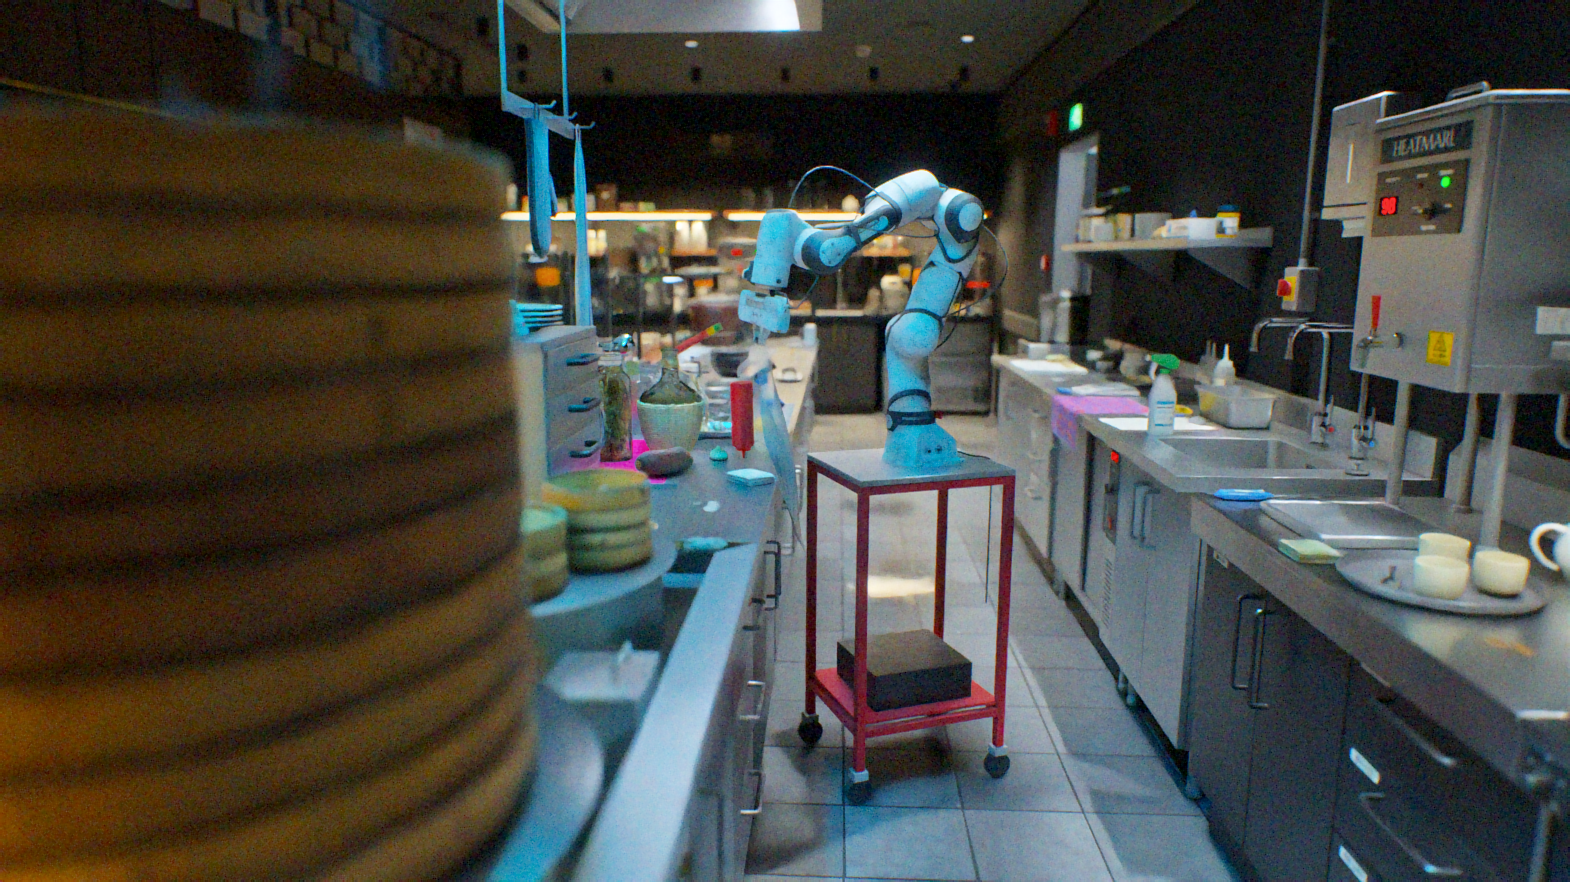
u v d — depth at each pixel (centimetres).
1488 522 184.0
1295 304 303.4
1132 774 273.6
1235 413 309.5
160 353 51.0
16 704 50.9
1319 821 179.0
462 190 65.0
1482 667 134.2
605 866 81.4
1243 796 212.4
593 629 126.4
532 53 733.0
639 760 98.6
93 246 48.7
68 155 47.8
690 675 118.7
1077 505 374.1
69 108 47.6
